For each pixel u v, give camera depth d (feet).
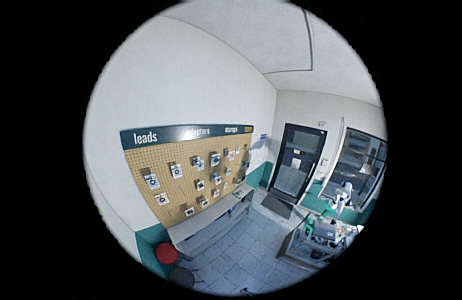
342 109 3.253
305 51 1.608
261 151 6.424
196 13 0.705
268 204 6.635
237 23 1.167
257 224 4.878
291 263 1.790
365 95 1.444
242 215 5.325
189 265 1.837
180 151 2.130
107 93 0.541
